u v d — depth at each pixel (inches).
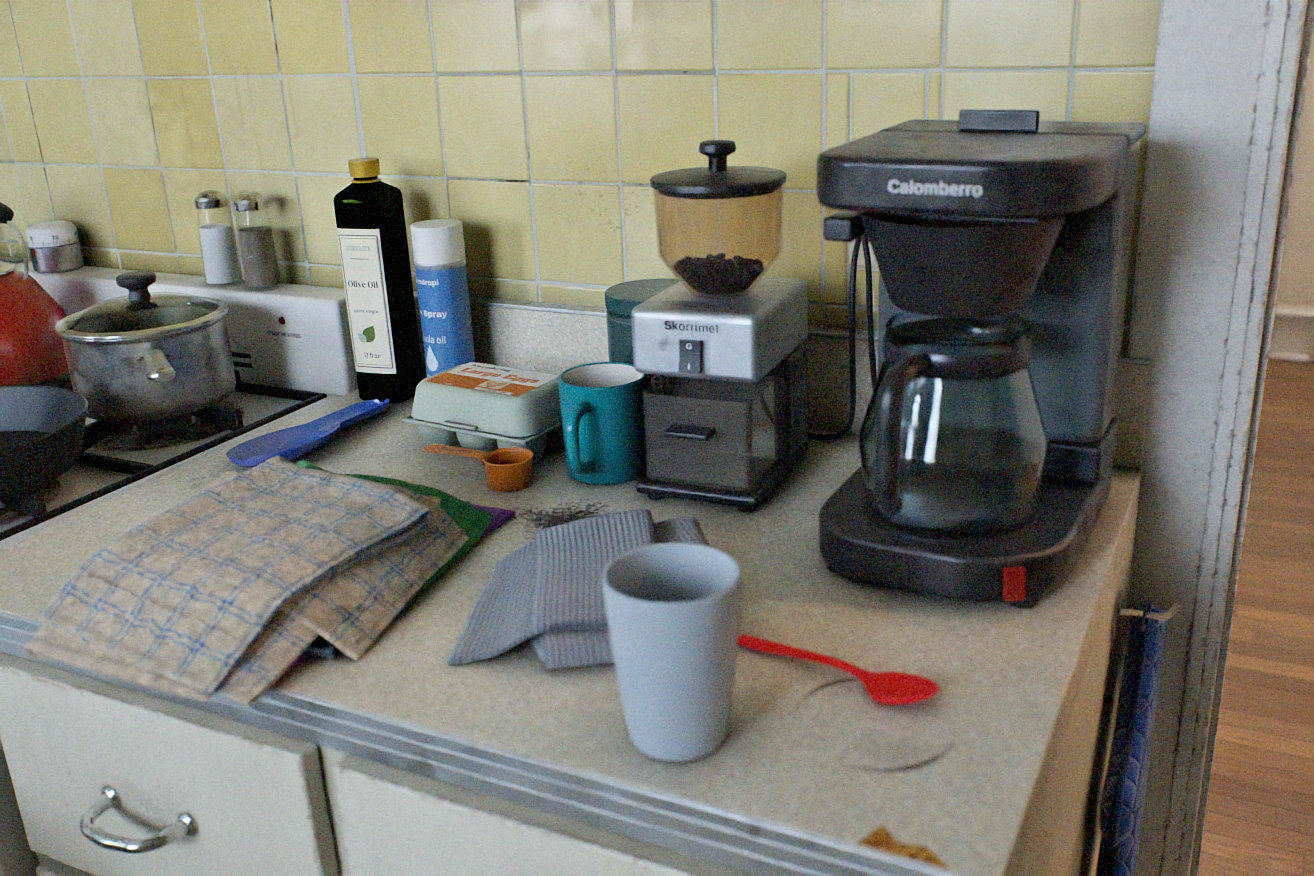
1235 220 39.49
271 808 35.11
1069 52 40.69
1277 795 82.48
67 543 41.13
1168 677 45.58
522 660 32.72
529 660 32.71
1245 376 40.91
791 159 46.20
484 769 29.29
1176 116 39.25
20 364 56.49
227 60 56.86
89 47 60.47
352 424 50.71
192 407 52.33
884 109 44.03
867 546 35.10
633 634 26.76
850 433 48.13
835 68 44.36
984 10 41.42
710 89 46.76
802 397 44.25
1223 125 38.74
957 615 34.10
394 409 53.23
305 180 57.14
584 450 43.56
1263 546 117.83
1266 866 76.03
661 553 29.03
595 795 27.87
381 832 33.23
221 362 53.42
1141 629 39.81
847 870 25.37
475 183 52.94
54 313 58.54
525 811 31.12
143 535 35.44
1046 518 35.99
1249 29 37.56
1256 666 97.74
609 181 50.02
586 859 29.99
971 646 32.49
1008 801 26.34
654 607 26.21
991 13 41.35
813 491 42.82
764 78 45.64
